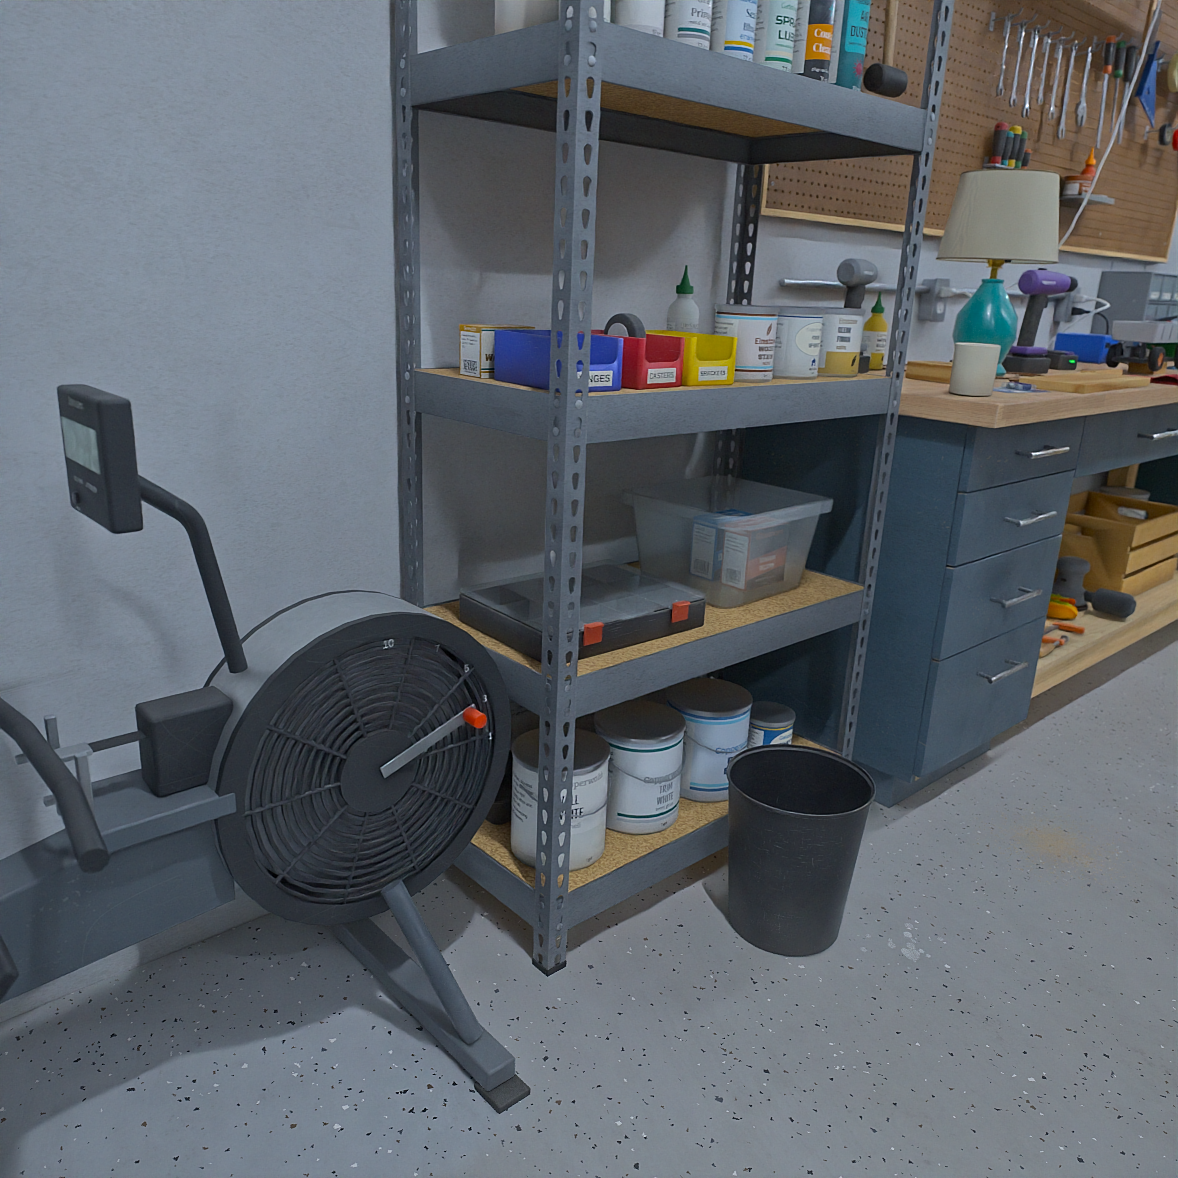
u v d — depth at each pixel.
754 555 1.897
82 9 1.212
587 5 1.177
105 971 1.539
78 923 1.131
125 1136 1.269
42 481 1.315
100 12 1.225
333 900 1.346
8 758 1.375
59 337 1.286
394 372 1.629
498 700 1.452
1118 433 2.315
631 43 1.237
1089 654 2.654
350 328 1.557
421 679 1.351
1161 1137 1.337
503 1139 1.289
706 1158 1.274
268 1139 1.274
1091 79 2.916
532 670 1.489
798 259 2.255
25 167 1.213
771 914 1.642
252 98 1.371
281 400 1.510
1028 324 2.481
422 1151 1.266
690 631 1.687
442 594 1.813
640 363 1.438
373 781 1.336
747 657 1.748
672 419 1.462
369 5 1.448
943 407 1.848
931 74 1.713
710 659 1.676
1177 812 2.195
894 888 1.869
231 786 1.192
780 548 1.952
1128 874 1.948
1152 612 2.904
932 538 1.944
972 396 1.882
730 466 2.279
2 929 1.075
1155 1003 1.593
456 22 1.546
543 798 1.516
